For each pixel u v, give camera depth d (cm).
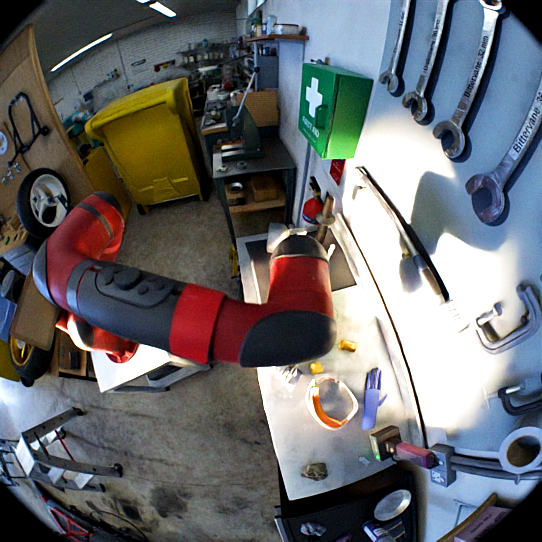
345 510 30.4
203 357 18.7
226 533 57.3
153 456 92.4
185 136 151.6
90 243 26.4
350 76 40.0
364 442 44.9
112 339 63.3
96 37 112.0
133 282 18.8
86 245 25.5
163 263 180.0
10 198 94.2
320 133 60.1
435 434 34.9
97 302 17.9
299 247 28.5
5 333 64.4
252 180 166.9
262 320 18.6
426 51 18.5
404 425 46.0
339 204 86.8
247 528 62.2
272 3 72.5
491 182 17.8
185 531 52.8
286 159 135.7
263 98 127.9
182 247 189.4
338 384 56.1
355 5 26.4
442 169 29.6
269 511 73.2
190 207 218.4
